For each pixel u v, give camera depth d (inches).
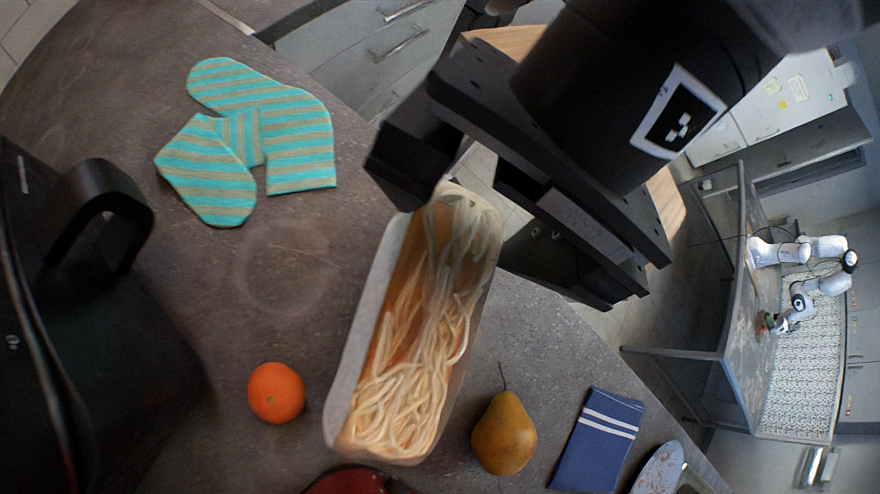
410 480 9.99
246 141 9.63
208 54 9.66
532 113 3.04
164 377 5.28
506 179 3.30
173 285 8.42
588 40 2.25
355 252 10.76
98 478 2.10
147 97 8.49
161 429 4.79
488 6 40.02
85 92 6.95
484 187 54.53
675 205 17.82
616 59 2.14
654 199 16.83
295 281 9.95
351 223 10.86
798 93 33.89
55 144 6.18
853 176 33.39
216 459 7.84
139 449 3.83
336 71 21.14
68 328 2.86
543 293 12.97
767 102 45.70
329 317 10.14
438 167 3.49
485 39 14.29
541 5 28.32
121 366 3.92
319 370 9.74
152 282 8.11
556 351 12.79
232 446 8.19
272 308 9.56
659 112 2.22
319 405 9.53
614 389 13.71
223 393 8.48
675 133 2.35
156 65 8.67
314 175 10.49
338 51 18.99
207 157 9.12
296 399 8.24
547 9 28.23
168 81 8.91
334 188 10.84
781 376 43.32
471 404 11.23
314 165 10.54
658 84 2.05
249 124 9.76
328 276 10.34
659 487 14.20
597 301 4.44
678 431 15.56
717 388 67.19
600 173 2.99
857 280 30.14
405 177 3.65
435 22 27.20
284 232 10.05
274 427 8.87
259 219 9.81
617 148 2.69
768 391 45.19
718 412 67.79
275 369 8.28
